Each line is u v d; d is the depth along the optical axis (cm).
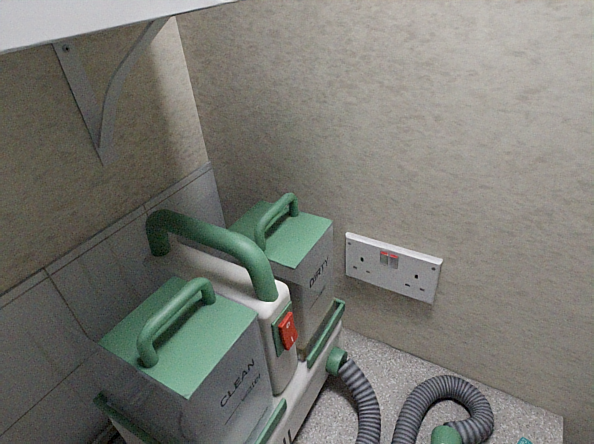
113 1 19.2
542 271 46.0
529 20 33.7
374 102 45.0
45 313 46.3
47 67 40.5
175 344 35.5
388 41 40.5
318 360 55.4
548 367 53.5
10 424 46.0
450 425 53.5
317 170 55.0
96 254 50.5
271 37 47.2
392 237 54.8
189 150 61.4
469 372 62.1
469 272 51.4
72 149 44.9
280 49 47.4
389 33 40.1
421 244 52.9
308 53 45.8
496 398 59.6
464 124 41.3
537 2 32.7
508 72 36.6
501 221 45.2
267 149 57.6
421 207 49.7
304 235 47.8
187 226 41.4
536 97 36.6
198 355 34.4
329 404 60.3
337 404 60.2
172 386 32.1
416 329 62.8
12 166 39.9
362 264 59.5
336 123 49.2
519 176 41.4
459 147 42.9
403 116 44.2
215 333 36.3
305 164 55.5
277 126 54.3
